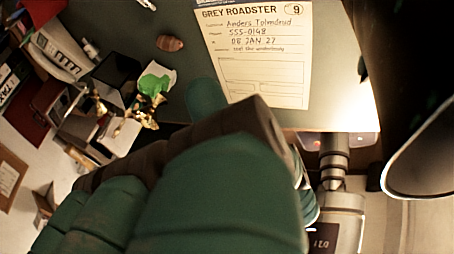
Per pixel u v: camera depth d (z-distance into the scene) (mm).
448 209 476
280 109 349
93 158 855
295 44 239
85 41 346
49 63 409
